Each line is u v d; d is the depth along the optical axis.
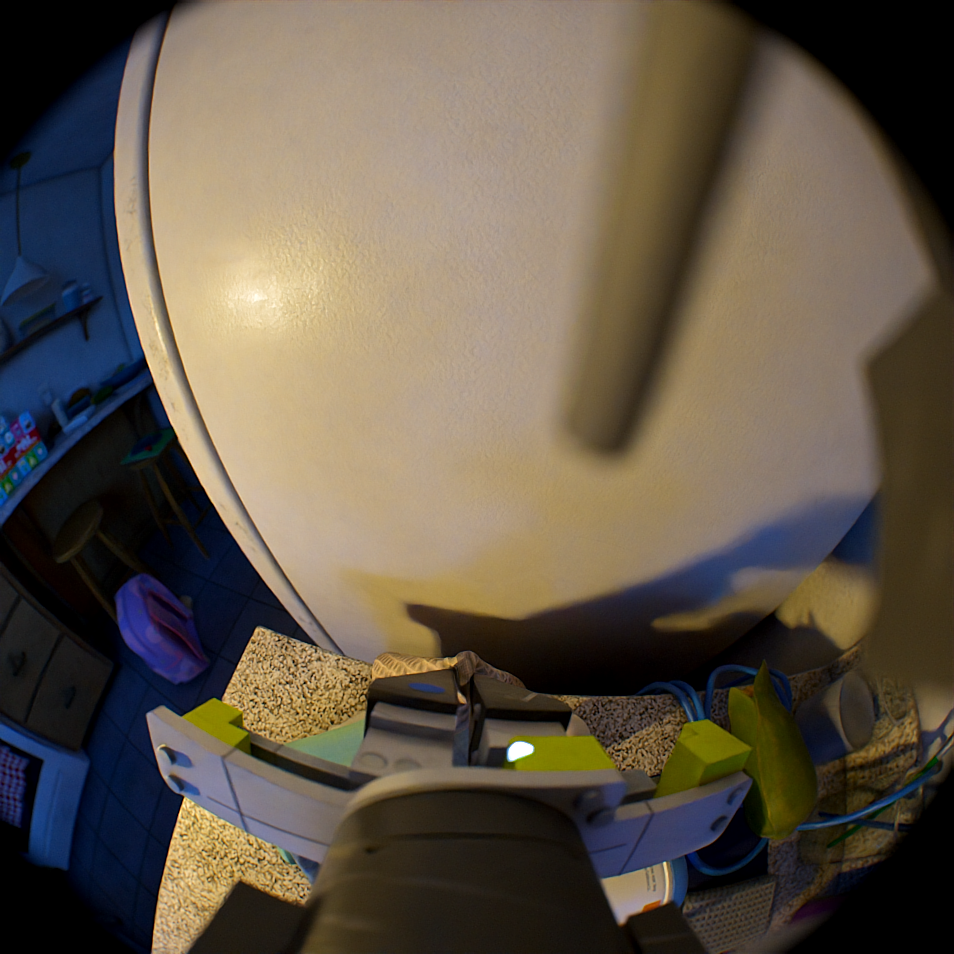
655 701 0.190
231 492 0.292
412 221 0.115
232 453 0.244
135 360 1.076
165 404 0.219
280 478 0.253
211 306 0.152
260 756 0.059
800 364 0.105
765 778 0.084
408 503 0.242
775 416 0.132
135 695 0.741
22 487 0.399
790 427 0.131
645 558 0.235
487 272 0.128
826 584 0.205
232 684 0.195
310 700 0.197
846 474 0.130
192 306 0.152
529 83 0.056
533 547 0.249
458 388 0.173
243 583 1.265
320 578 0.361
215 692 0.869
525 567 0.269
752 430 0.143
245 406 0.206
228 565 1.332
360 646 0.512
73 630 0.585
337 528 0.283
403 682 0.090
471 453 0.201
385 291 0.142
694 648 0.339
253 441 0.229
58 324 0.528
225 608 1.157
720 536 0.204
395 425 0.197
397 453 0.212
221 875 0.068
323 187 0.103
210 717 0.059
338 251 0.128
